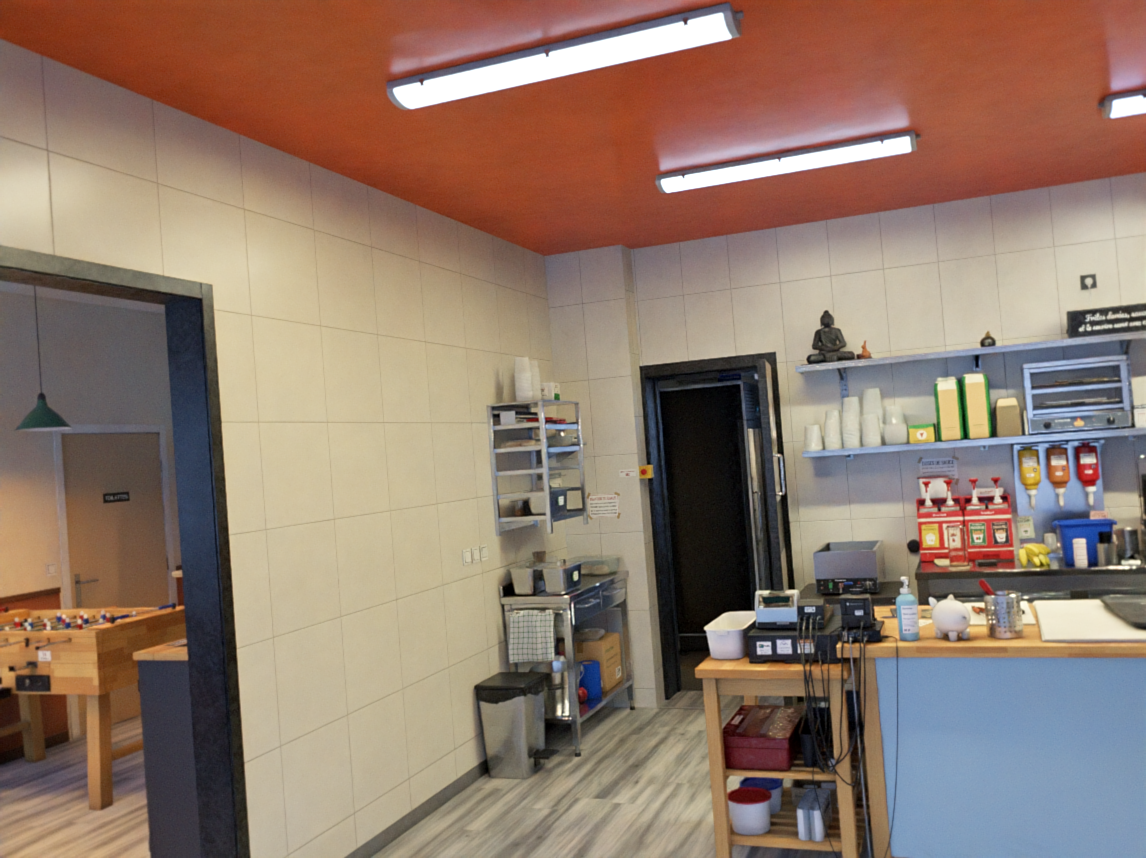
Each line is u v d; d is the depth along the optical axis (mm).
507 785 5131
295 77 3377
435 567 5033
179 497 3646
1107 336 5433
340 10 2912
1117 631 3412
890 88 3931
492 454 5696
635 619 6495
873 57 3592
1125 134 4834
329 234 4403
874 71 3732
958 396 5739
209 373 3614
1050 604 4003
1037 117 4455
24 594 6486
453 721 5078
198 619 3617
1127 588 5068
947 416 5754
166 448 7737
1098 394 5688
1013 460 5835
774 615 3852
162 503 7671
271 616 3842
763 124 4261
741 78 3701
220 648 3583
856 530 6195
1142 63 3864
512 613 5584
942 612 3530
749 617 4216
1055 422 5521
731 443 7984
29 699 6242
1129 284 5660
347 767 4216
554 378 6690
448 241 5442
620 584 6335
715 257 6503
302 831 3912
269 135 3932
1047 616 3764
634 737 5814
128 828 4915
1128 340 5456
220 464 3630
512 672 5521
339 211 4490
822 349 6060
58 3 2743
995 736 3483
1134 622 3420
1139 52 3743
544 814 4676
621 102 3860
